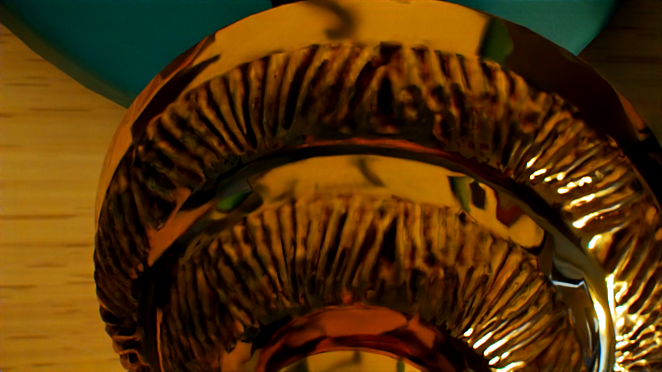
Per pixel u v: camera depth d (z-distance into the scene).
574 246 0.146
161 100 0.152
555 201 0.144
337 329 0.139
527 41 0.148
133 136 0.154
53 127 0.296
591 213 0.145
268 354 0.141
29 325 0.290
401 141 0.143
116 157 0.157
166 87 0.153
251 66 0.146
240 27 0.151
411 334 0.138
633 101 0.339
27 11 0.281
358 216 0.140
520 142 0.143
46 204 0.294
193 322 0.144
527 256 0.142
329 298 0.138
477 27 0.147
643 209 0.149
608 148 0.147
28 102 0.295
